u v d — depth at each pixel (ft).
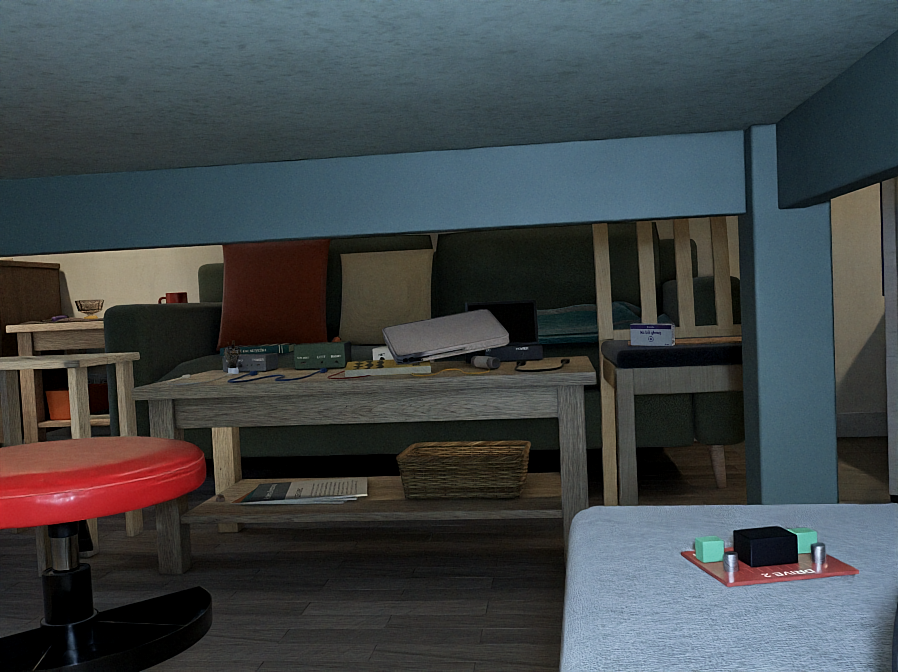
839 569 1.208
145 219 2.555
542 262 10.098
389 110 1.912
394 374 6.405
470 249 10.240
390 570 6.283
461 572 6.161
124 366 7.524
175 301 11.256
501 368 6.506
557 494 6.532
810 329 2.289
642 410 8.242
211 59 1.458
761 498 2.332
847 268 10.675
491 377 5.989
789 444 2.311
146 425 8.788
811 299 2.285
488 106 1.918
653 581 1.215
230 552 6.942
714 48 1.536
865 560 1.262
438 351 6.544
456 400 6.149
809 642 0.985
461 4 1.243
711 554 1.264
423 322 7.081
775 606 1.100
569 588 1.268
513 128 2.185
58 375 11.722
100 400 11.220
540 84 1.740
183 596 3.474
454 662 4.644
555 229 10.231
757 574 1.203
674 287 9.265
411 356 6.513
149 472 2.909
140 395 6.298
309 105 1.828
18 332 10.554
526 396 6.089
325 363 7.258
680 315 7.174
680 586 1.190
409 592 5.790
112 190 2.562
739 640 1.000
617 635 1.031
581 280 10.061
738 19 1.375
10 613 5.748
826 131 1.858
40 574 6.517
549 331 9.350
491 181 2.430
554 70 1.635
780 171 2.240
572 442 6.028
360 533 7.328
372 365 6.538
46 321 11.497
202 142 2.176
